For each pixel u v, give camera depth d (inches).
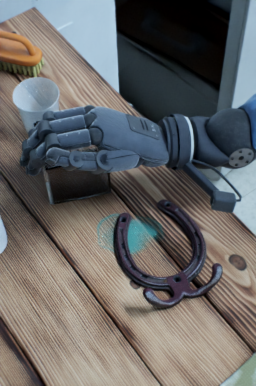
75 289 30.06
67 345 28.60
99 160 27.46
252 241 31.28
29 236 31.67
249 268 30.49
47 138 27.36
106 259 30.88
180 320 29.12
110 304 29.61
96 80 37.27
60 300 29.78
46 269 30.66
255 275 30.28
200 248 30.85
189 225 31.52
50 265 30.77
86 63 38.02
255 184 75.87
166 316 29.24
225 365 27.97
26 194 33.02
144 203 32.59
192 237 31.21
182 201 32.61
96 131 27.39
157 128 29.50
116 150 27.89
